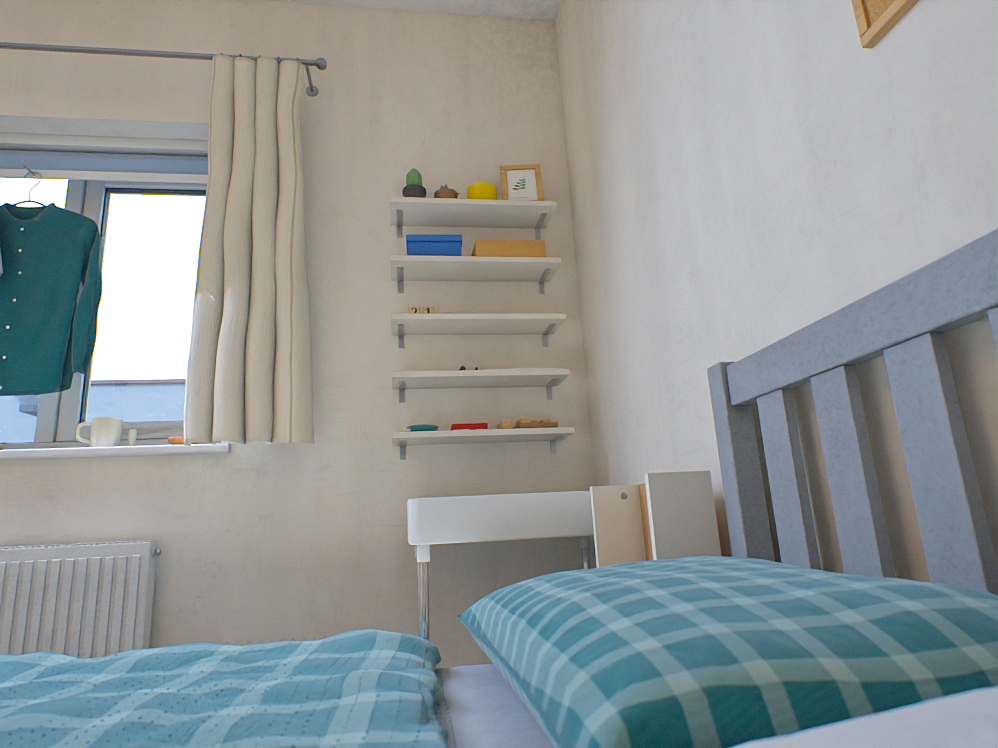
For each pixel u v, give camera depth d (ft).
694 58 4.339
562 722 1.286
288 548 6.095
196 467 6.158
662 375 4.938
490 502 5.152
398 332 6.659
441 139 7.452
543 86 7.844
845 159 2.892
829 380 2.772
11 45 6.495
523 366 6.895
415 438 6.052
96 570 5.594
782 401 3.116
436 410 6.637
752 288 3.667
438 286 6.986
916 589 1.578
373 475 6.380
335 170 7.157
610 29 6.021
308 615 5.973
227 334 5.986
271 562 6.042
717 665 1.243
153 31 7.266
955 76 2.316
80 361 6.475
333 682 2.067
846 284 2.897
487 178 7.410
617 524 4.780
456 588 6.223
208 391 5.919
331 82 7.432
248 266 6.292
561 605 1.837
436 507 5.080
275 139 6.623
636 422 5.494
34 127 6.985
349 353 6.656
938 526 2.218
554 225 7.381
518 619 2.031
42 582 5.511
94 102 6.948
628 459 5.698
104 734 1.660
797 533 3.010
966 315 2.083
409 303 6.889
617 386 5.961
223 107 6.565
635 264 5.468
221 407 5.817
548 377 6.456
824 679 1.218
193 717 1.816
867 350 2.518
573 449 6.744
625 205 5.689
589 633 1.543
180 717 1.833
